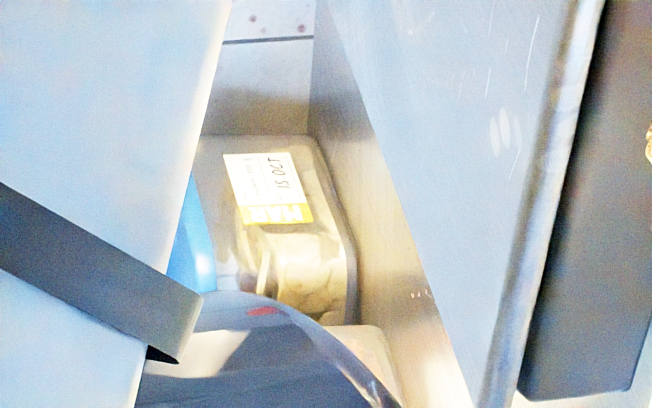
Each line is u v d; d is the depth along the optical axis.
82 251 0.102
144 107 0.106
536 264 0.464
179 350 0.110
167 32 0.107
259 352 0.291
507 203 0.462
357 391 0.281
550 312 0.491
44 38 0.101
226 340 0.295
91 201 0.104
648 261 0.483
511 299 0.473
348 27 0.639
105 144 0.104
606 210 0.464
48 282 0.100
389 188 0.869
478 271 0.495
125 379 0.107
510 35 0.446
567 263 0.476
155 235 0.108
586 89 0.437
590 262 0.478
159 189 0.108
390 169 0.592
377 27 0.593
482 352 0.498
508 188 0.460
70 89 0.103
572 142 0.436
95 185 0.104
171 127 0.108
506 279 0.471
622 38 0.421
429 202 0.544
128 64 0.105
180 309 0.109
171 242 0.110
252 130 1.081
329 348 0.295
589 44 0.412
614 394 0.572
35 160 0.101
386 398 0.282
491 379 0.498
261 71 1.052
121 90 0.105
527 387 0.514
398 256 0.862
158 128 0.108
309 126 1.067
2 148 0.100
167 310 0.108
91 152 0.104
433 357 0.810
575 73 0.417
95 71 0.104
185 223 0.945
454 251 0.519
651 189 0.462
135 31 0.106
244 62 1.044
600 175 0.454
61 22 0.102
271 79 1.058
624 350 0.510
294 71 1.057
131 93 0.106
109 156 0.105
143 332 0.106
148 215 0.108
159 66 0.107
